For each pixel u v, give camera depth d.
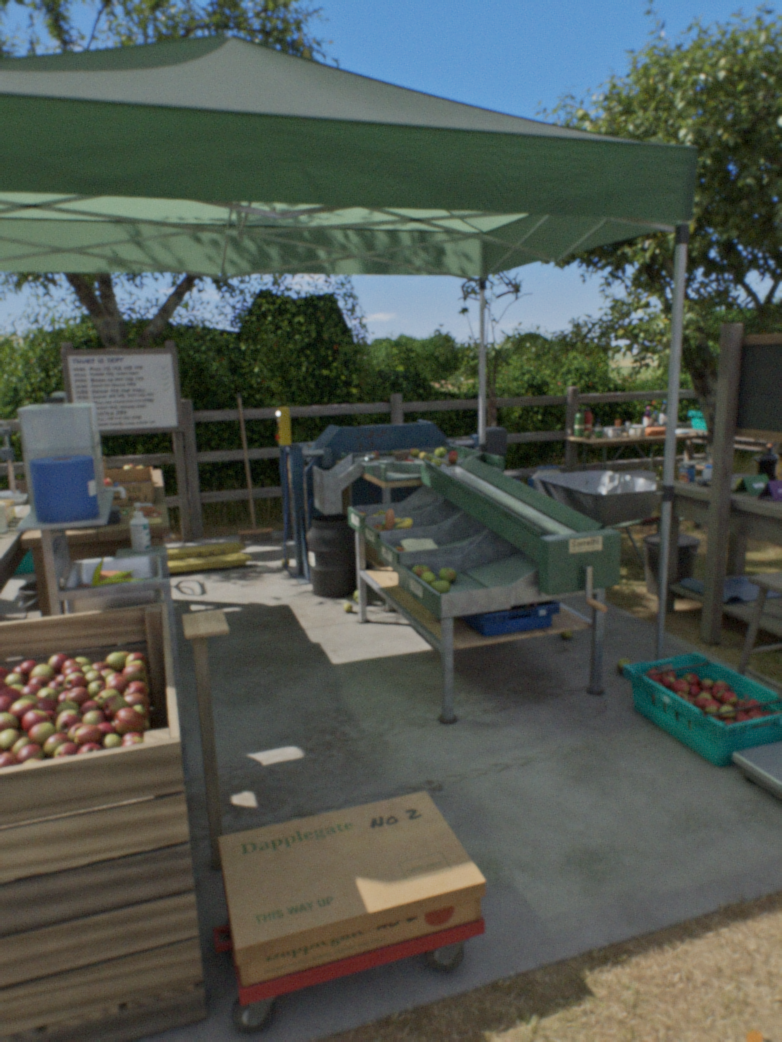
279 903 1.736
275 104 2.875
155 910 1.630
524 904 2.089
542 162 2.738
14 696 2.035
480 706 3.285
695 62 4.958
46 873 1.544
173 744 1.569
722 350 3.604
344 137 2.491
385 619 4.423
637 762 2.800
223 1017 1.753
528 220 4.231
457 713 3.226
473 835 2.397
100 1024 1.662
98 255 4.024
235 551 5.944
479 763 2.823
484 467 4.228
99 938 1.600
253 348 7.101
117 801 1.554
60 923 1.570
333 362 7.380
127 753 1.541
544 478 5.729
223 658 3.901
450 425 8.085
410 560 3.493
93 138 2.253
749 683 3.012
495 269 4.590
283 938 1.639
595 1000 1.769
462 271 4.781
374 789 2.670
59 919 1.563
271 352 7.318
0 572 2.878
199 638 2.104
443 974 1.859
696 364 5.874
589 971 1.853
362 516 4.004
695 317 4.865
